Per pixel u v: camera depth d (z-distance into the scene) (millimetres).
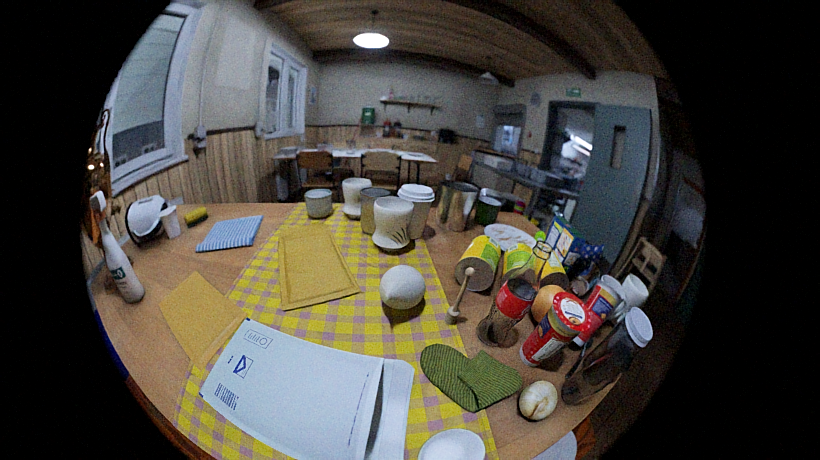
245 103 1225
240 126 1258
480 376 180
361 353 218
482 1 763
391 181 2108
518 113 2788
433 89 3361
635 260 732
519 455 62
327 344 222
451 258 434
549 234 421
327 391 131
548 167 2507
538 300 248
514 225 634
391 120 3638
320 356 182
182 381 76
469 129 3795
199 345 142
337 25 1561
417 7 1165
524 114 2667
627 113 651
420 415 143
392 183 2035
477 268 318
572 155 6544
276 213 570
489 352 219
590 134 2838
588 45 591
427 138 3861
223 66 739
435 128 3766
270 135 1980
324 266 355
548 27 756
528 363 185
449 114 3630
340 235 484
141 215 234
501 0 693
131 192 279
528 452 60
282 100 2056
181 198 665
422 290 271
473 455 71
